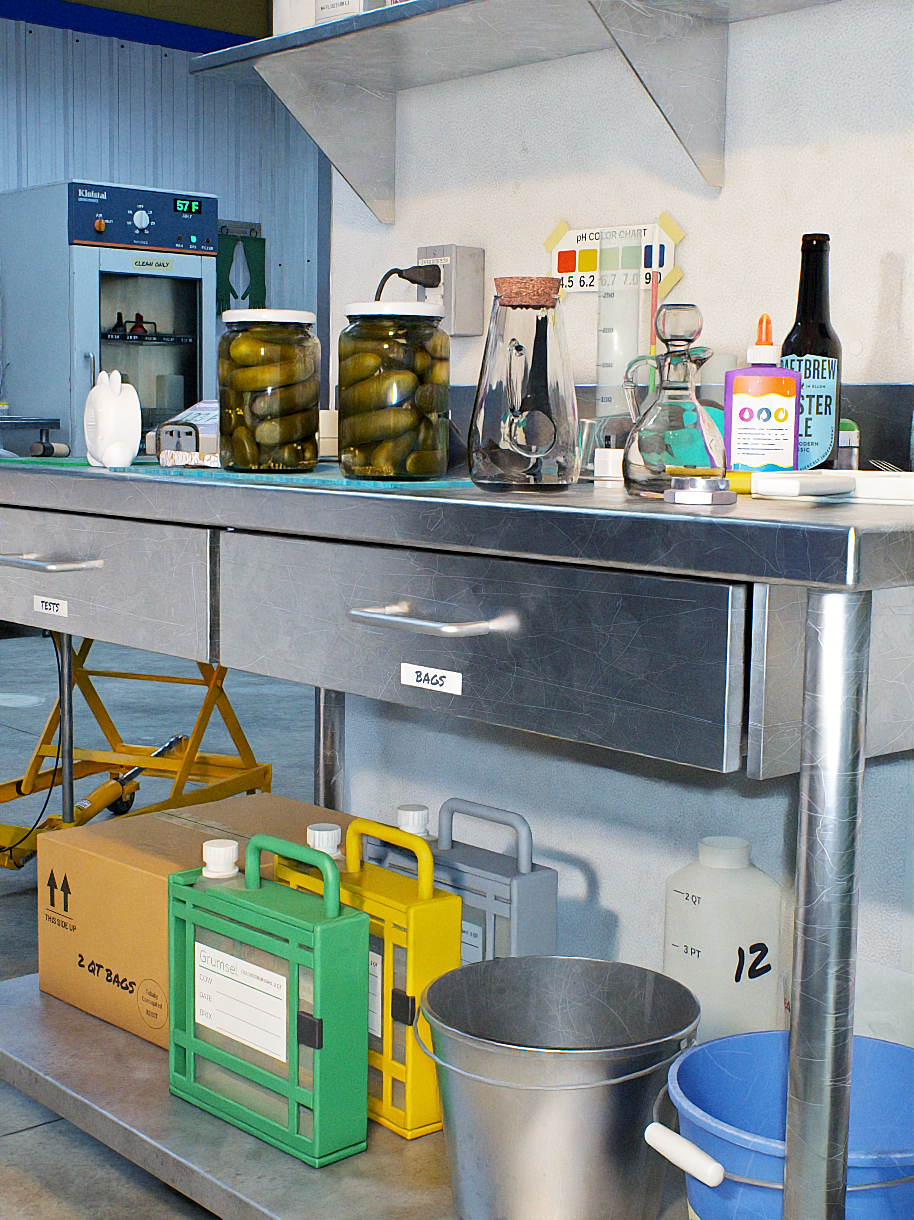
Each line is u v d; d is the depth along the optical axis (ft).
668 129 6.507
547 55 6.829
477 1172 4.894
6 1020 6.614
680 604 3.645
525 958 5.462
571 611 3.891
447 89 7.421
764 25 6.141
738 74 6.242
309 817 7.225
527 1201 4.820
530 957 5.466
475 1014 5.376
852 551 3.267
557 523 3.851
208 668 11.893
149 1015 6.388
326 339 8.158
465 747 7.612
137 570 5.291
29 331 23.636
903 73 5.728
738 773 6.454
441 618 4.230
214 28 26.203
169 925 5.852
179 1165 5.415
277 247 27.143
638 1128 4.817
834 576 3.297
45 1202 6.661
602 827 7.008
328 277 8.116
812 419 5.015
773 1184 4.057
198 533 5.021
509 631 4.049
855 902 3.523
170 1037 5.896
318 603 4.605
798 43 6.037
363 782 8.182
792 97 6.071
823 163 5.991
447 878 6.073
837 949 3.507
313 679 4.644
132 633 5.337
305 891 5.968
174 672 20.159
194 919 5.740
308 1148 5.366
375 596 4.420
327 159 8.063
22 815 12.978
